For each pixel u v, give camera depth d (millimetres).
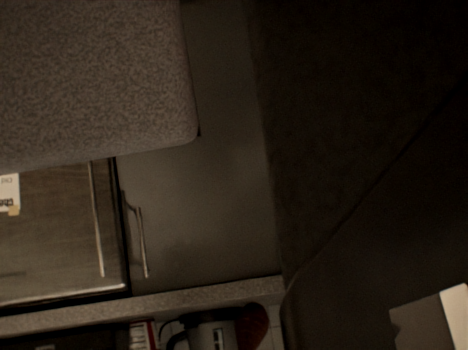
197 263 1981
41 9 848
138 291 1972
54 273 1947
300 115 1163
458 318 139
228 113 2053
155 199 2016
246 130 2043
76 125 838
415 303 147
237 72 2074
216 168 2026
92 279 1942
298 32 1183
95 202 1935
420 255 1000
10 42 849
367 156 1082
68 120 839
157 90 834
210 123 2050
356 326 1048
